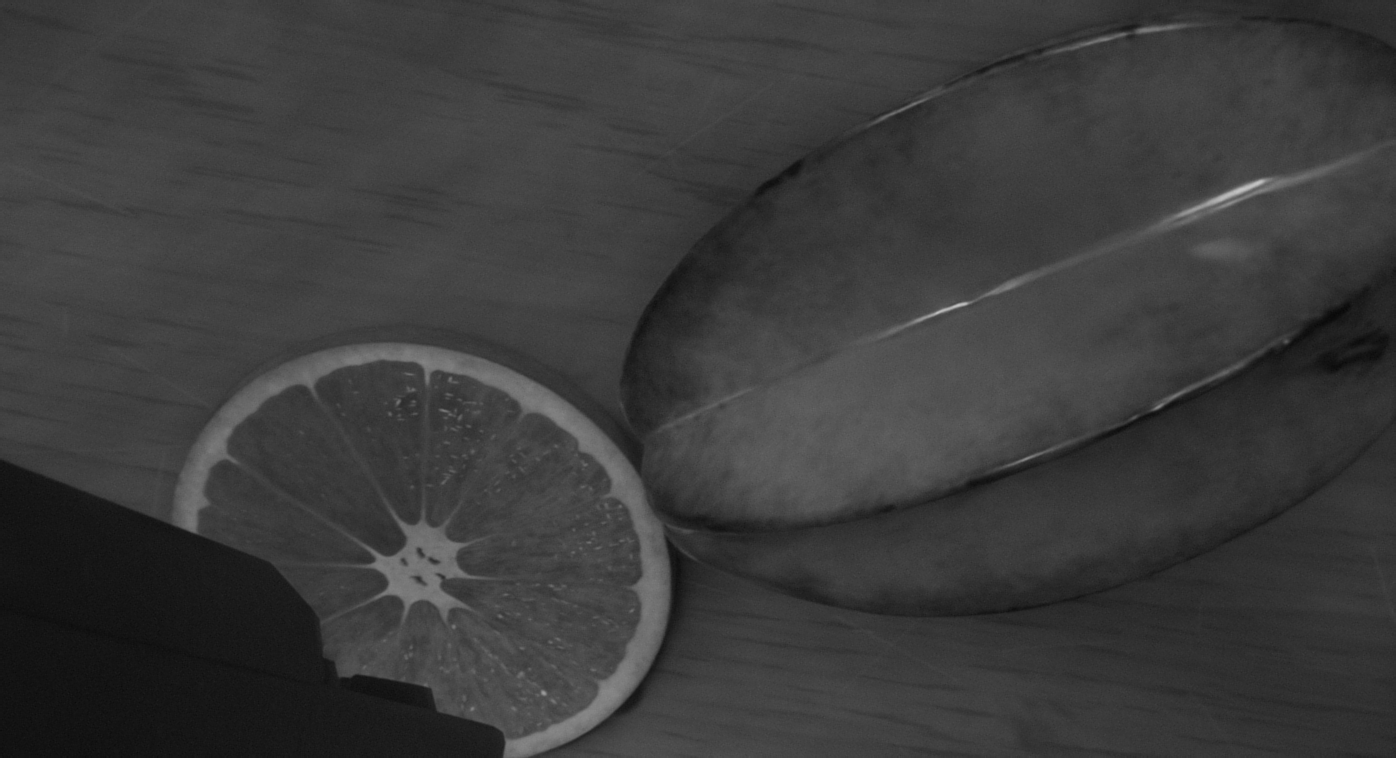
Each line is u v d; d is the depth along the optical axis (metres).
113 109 0.259
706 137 0.251
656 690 0.296
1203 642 0.280
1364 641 0.277
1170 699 0.286
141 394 0.280
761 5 0.242
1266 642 0.279
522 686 0.291
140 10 0.251
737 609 0.287
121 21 0.252
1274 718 0.286
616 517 0.274
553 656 0.288
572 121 0.252
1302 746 0.287
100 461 0.287
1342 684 0.281
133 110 0.258
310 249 0.266
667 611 0.281
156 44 0.253
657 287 0.262
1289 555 0.272
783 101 0.247
